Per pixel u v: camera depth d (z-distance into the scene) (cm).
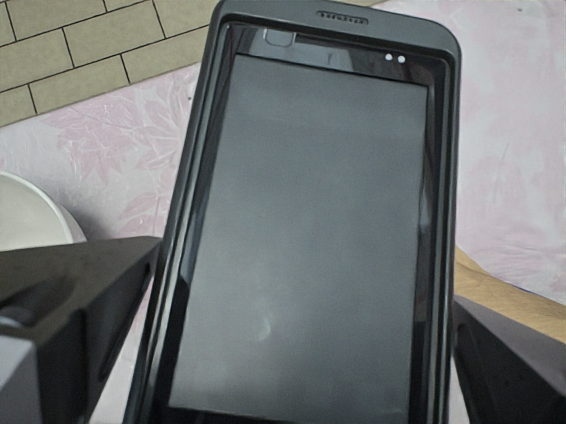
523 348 9.2
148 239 11.4
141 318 31.2
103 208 32.4
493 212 32.3
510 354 9.0
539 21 34.5
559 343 10.0
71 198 32.5
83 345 7.4
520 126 33.2
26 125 33.4
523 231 32.1
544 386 7.8
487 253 31.8
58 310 6.6
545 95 33.6
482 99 33.6
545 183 32.6
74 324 6.9
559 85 33.7
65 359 6.8
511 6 34.7
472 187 32.6
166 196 32.5
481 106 33.5
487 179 32.7
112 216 32.3
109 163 32.9
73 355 7.1
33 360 5.5
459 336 11.3
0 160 32.9
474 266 31.5
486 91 33.7
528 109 33.4
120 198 32.5
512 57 34.1
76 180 32.7
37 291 7.4
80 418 8.0
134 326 31.1
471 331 10.6
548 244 31.9
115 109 33.5
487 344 9.9
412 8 34.7
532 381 8.2
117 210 32.3
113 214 32.3
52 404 6.4
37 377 5.7
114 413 30.2
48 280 7.6
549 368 8.4
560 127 33.2
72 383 7.3
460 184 32.6
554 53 34.1
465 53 34.1
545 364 8.6
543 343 9.8
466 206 32.4
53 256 8.8
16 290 7.0
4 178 25.3
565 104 33.5
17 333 5.8
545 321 26.4
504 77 33.8
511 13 34.6
